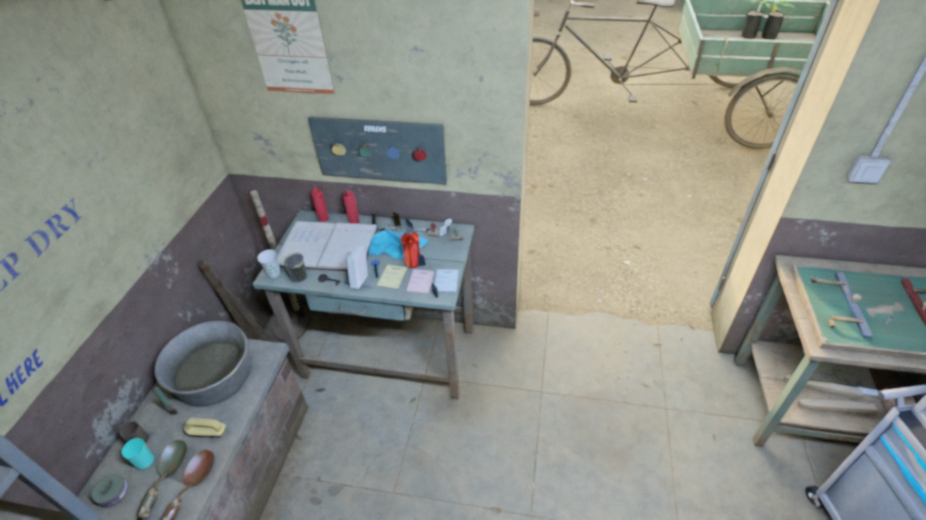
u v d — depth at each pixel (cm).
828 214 225.9
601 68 559.8
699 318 311.9
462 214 260.3
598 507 236.9
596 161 435.1
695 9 467.3
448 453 257.4
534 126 477.8
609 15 668.5
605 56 477.6
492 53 204.6
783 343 281.4
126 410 216.1
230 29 216.5
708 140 452.0
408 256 237.0
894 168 207.6
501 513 236.4
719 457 251.6
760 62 402.9
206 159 250.8
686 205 390.6
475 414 272.0
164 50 218.3
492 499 240.9
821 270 231.5
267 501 243.0
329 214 272.6
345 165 250.1
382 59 213.9
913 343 202.6
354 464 254.9
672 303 321.2
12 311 165.9
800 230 233.5
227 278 276.1
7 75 157.8
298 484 248.7
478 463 253.3
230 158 261.9
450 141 233.9
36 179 169.6
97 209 193.4
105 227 197.6
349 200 255.3
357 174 252.4
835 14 199.3
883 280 226.4
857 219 225.1
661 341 301.4
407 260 239.0
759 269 251.6
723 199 393.9
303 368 284.2
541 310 320.9
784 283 231.9
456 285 233.1
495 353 299.1
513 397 278.5
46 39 168.6
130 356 215.5
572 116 488.7
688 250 355.0
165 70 219.9
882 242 230.5
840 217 225.9
